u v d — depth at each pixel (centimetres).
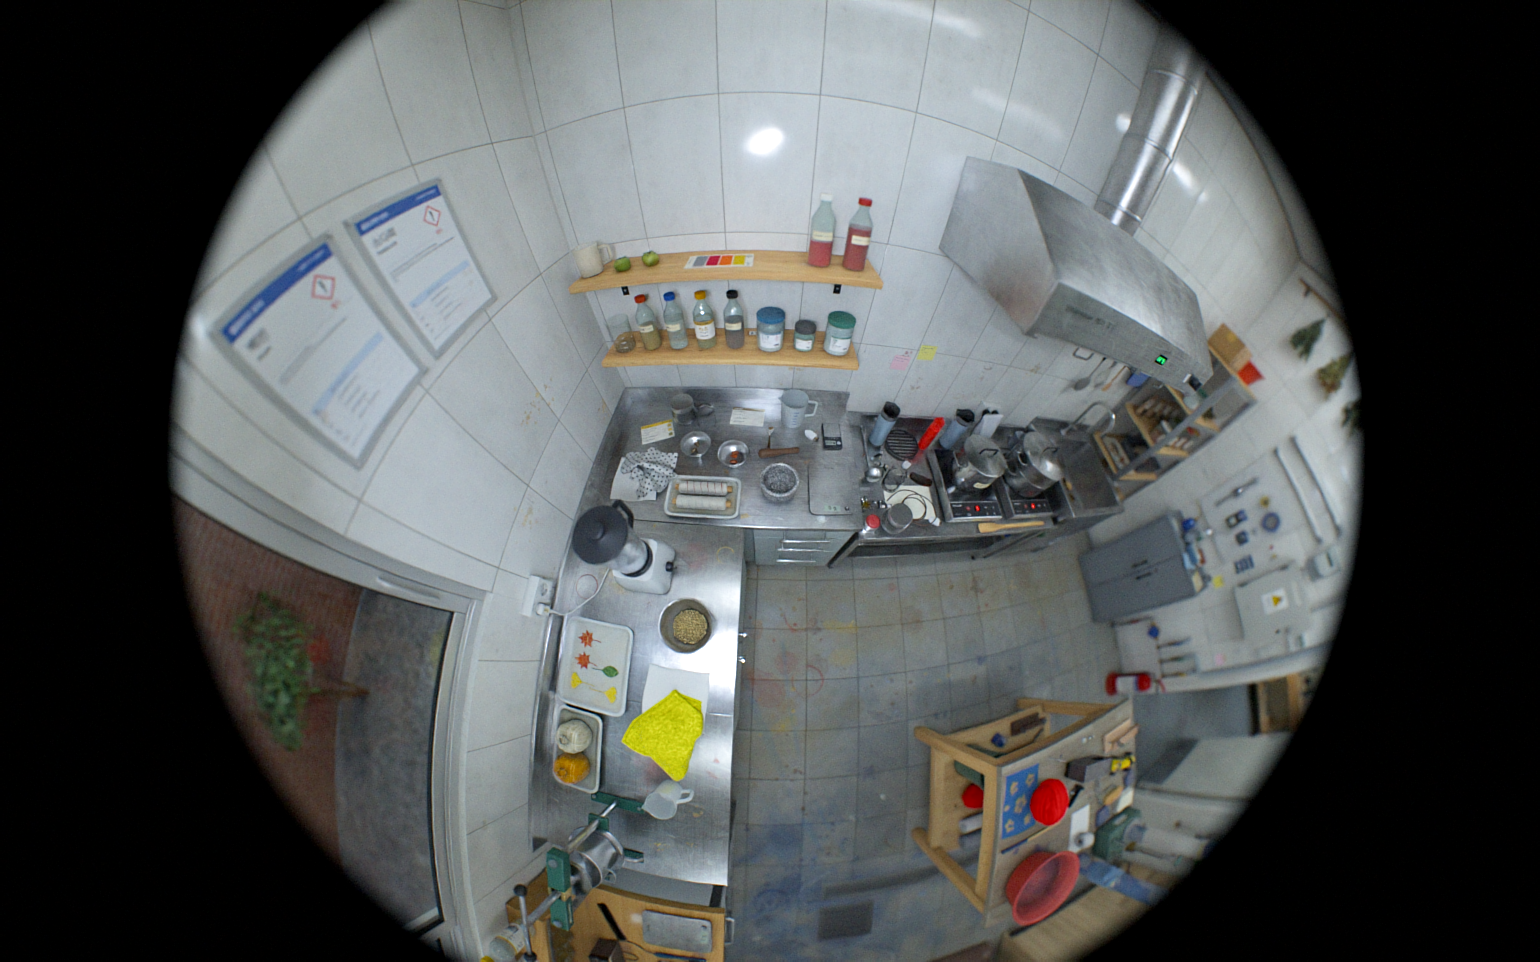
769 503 108.8
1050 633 139.9
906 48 27.0
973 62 25.2
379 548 26.4
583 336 92.8
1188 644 63.6
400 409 31.6
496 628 52.5
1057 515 117.7
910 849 73.2
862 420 143.7
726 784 56.4
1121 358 42.7
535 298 65.1
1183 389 42.8
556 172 52.2
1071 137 30.8
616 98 38.5
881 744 115.6
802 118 46.4
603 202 63.0
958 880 37.1
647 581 78.8
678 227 72.4
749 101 43.0
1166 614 88.9
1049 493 124.4
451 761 26.2
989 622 150.8
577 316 87.1
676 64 33.4
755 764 111.5
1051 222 33.8
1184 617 73.8
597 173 55.3
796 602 164.6
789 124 48.0
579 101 36.8
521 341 63.3
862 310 95.5
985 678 130.7
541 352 72.3
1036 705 99.7
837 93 40.0
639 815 47.6
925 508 120.8
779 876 68.9
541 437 76.3
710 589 91.0
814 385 128.2
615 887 30.2
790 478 109.5
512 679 53.0
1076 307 36.8
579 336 90.4
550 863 18.9
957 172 51.7
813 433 125.5
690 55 31.8
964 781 82.5
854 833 84.3
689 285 89.6
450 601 42.8
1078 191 42.7
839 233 73.3
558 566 83.0
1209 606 57.3
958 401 129.9
